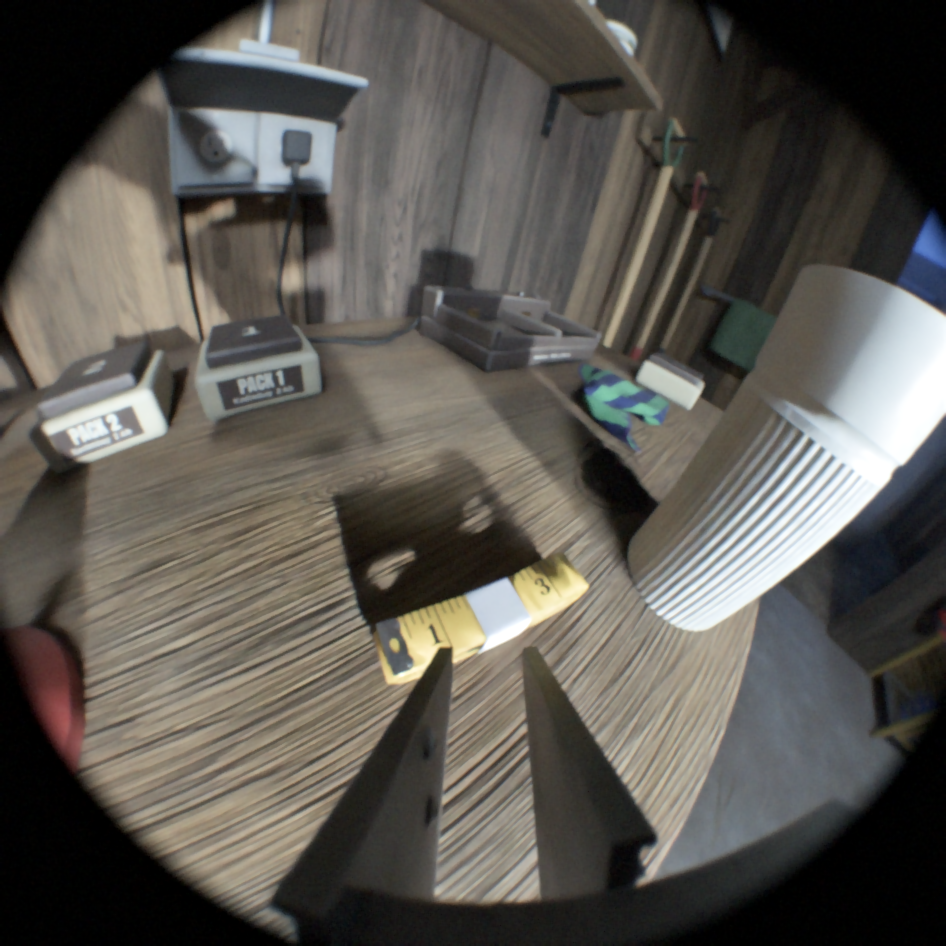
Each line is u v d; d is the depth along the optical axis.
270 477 0.163
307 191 0.252
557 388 0.362
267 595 0.111
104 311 0.185
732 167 0.822
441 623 0.103
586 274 0.748
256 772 0.059
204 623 0.091
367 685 0.096
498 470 0.215
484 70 0.264
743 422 0.100
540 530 0.178
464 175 0.385
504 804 0.070
